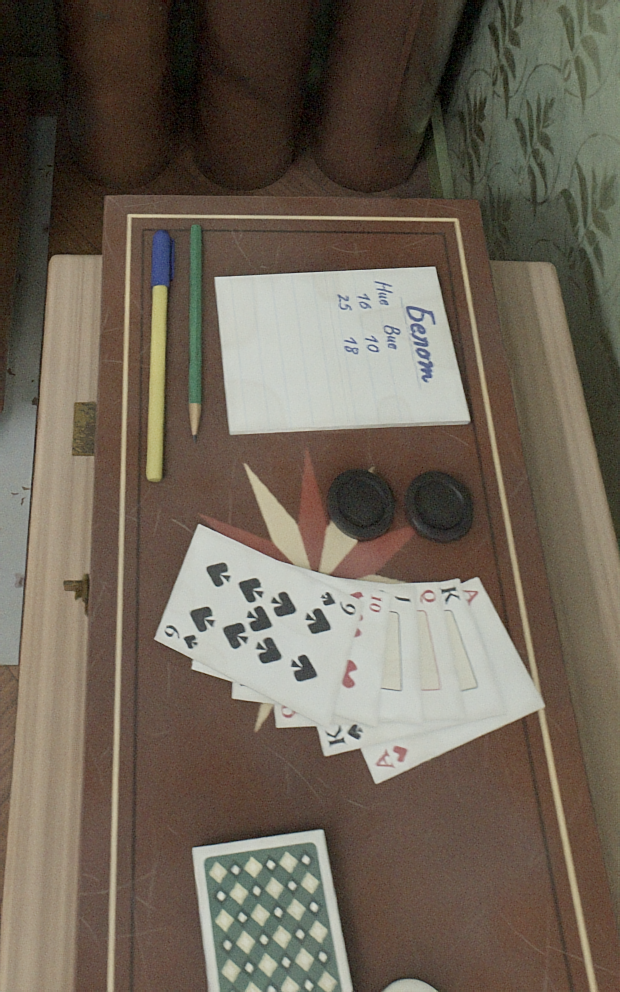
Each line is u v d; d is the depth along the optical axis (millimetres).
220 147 1309
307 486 666
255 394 690
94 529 655
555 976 552
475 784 589
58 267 810
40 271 1312
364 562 644
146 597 636
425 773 592
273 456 676
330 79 1257
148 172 1356
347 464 673
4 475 1188
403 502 661
